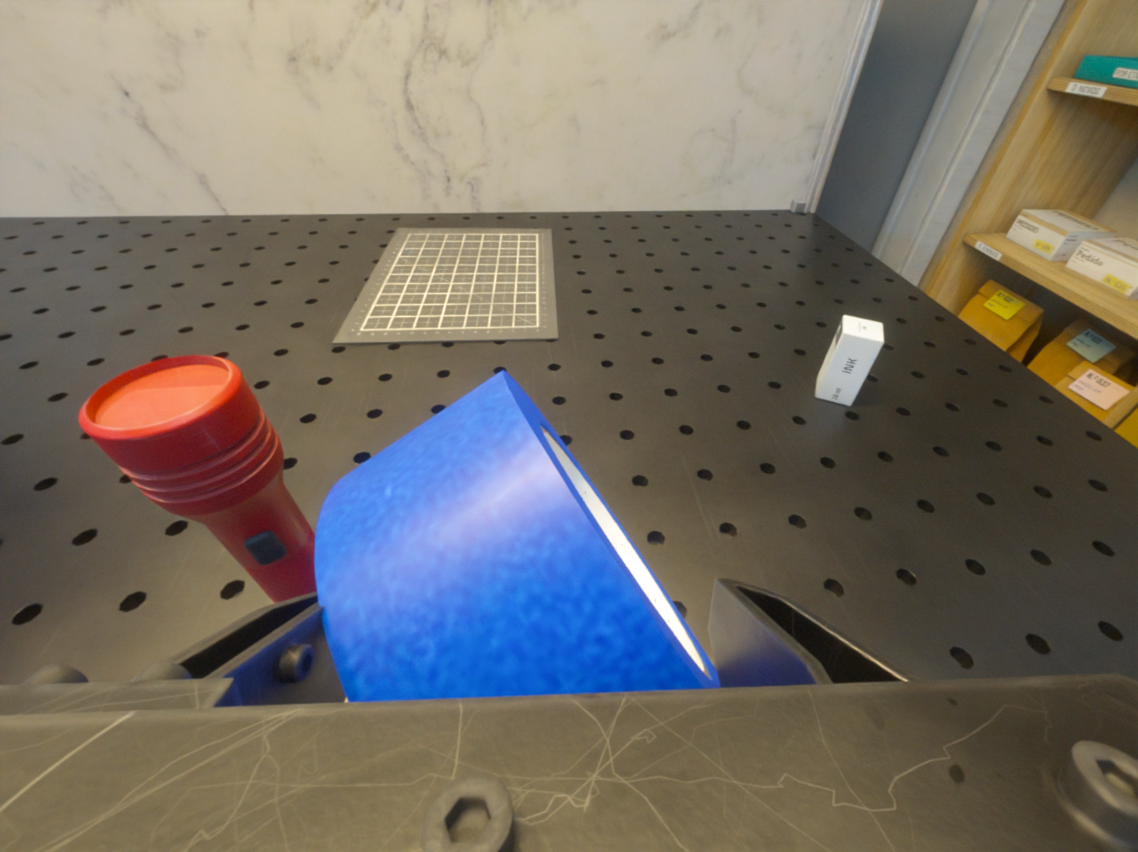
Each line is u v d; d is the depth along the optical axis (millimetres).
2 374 411
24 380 407
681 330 518
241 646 80
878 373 474
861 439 401
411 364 449
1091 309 847
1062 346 1042
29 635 255
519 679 76
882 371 477
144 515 313
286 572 215
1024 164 989
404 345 472
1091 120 950
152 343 455
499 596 79
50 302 500
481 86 647
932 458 388
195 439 154
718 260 660
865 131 1084
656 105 697
